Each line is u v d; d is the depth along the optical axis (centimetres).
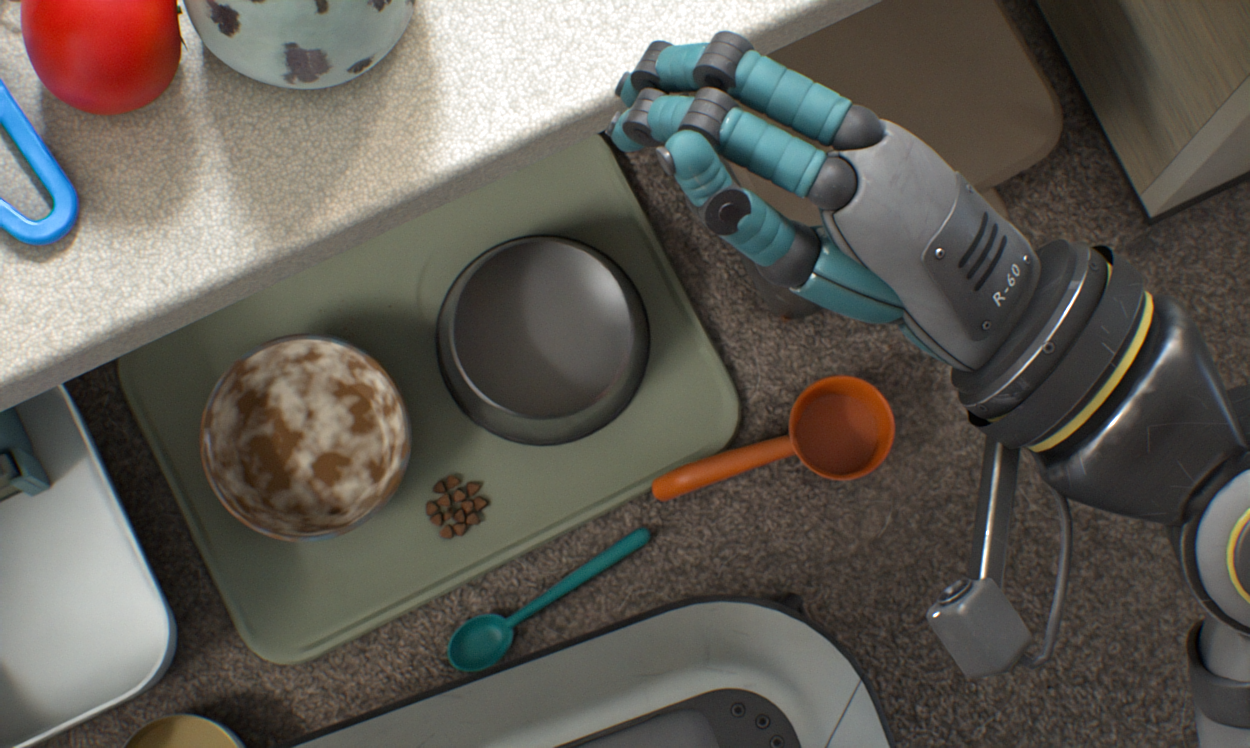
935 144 155.9
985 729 177.2
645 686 153.2
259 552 178.1
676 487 176.3
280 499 178.0
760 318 181.3
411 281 181.1
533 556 178.6
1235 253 182.5
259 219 88.1
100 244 87.9
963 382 79.7
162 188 88.2
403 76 88.9
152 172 88.3
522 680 157.5
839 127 75.2
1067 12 174.4
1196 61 155.1
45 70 84.8
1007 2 185.0
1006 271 78.0
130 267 87.8
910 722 177.2
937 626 79.6
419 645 177.6
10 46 88.9
